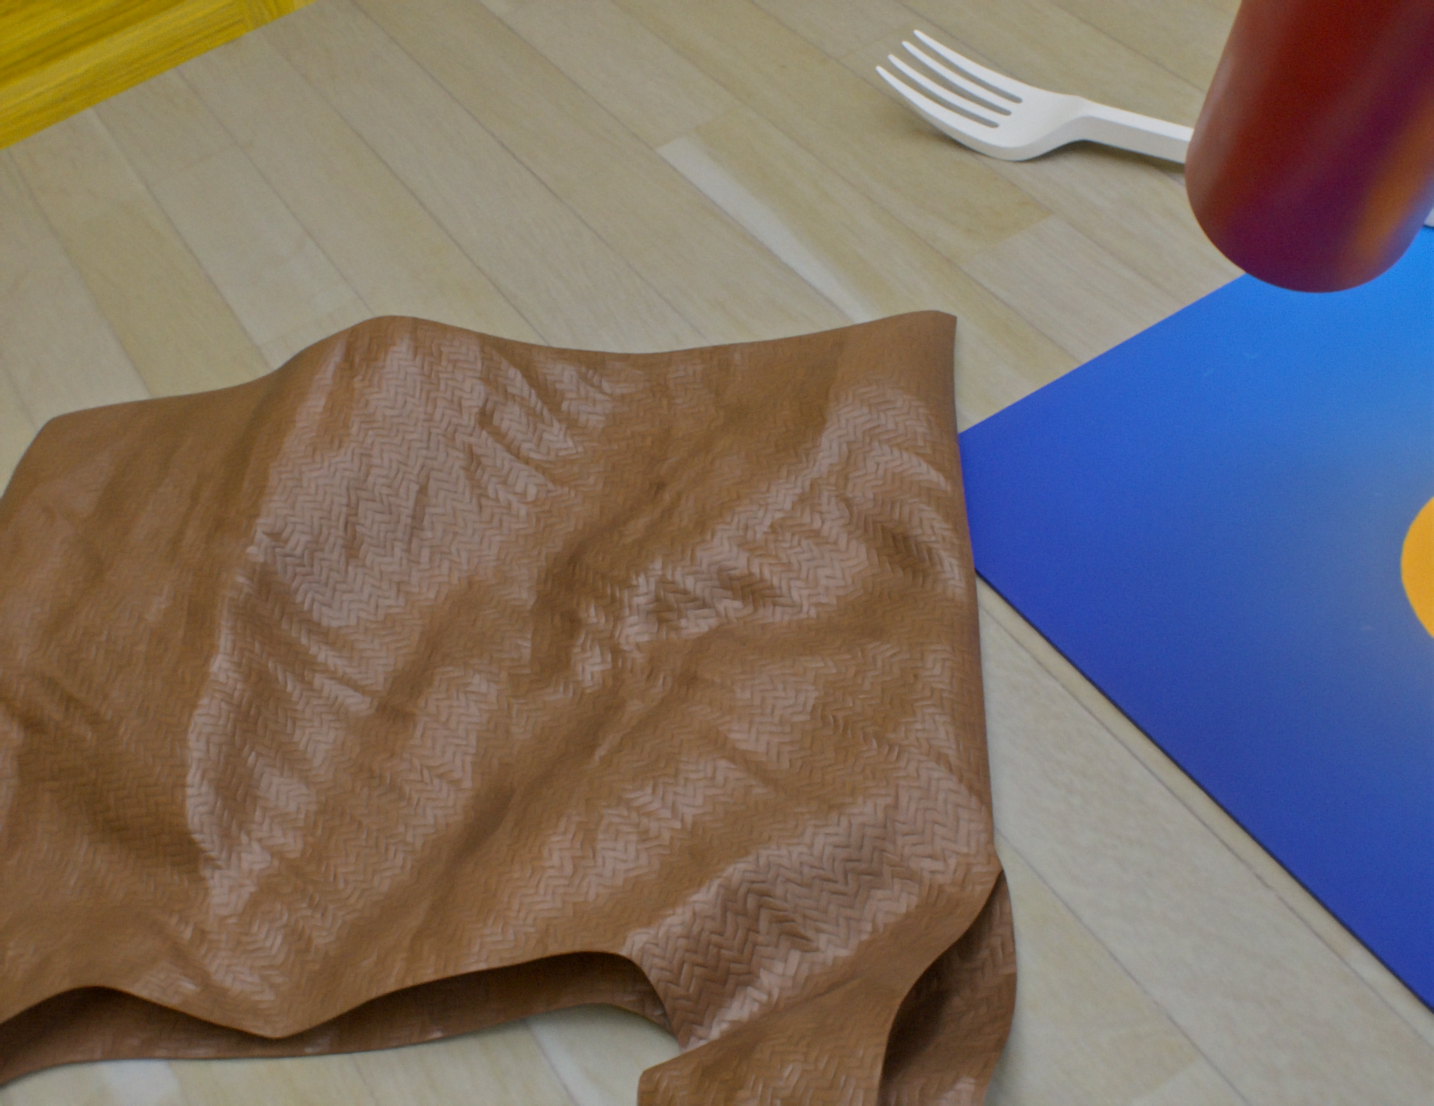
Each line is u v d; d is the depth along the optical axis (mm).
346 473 575
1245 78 404
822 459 555
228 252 715
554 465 591
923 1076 404
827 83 714
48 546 579
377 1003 470
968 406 578
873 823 461
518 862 471
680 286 646
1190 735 476
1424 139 387
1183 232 615
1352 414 541
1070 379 574
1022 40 710
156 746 522
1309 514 519
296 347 665
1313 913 438
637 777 484
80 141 798
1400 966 421
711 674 509
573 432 599
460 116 749
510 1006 458
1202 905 445
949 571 518
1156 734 479
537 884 464
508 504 582
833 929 455
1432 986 416
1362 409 542
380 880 494
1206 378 563
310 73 797
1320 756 464
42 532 585
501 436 592
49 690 542
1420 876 436
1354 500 519
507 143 729
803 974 450
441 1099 449
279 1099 458
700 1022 444
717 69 736
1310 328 569
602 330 638
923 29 728
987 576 526
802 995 446
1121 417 559
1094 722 488
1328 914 437
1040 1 726
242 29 832
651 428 596
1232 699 481
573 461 592
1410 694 471
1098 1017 431
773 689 498
